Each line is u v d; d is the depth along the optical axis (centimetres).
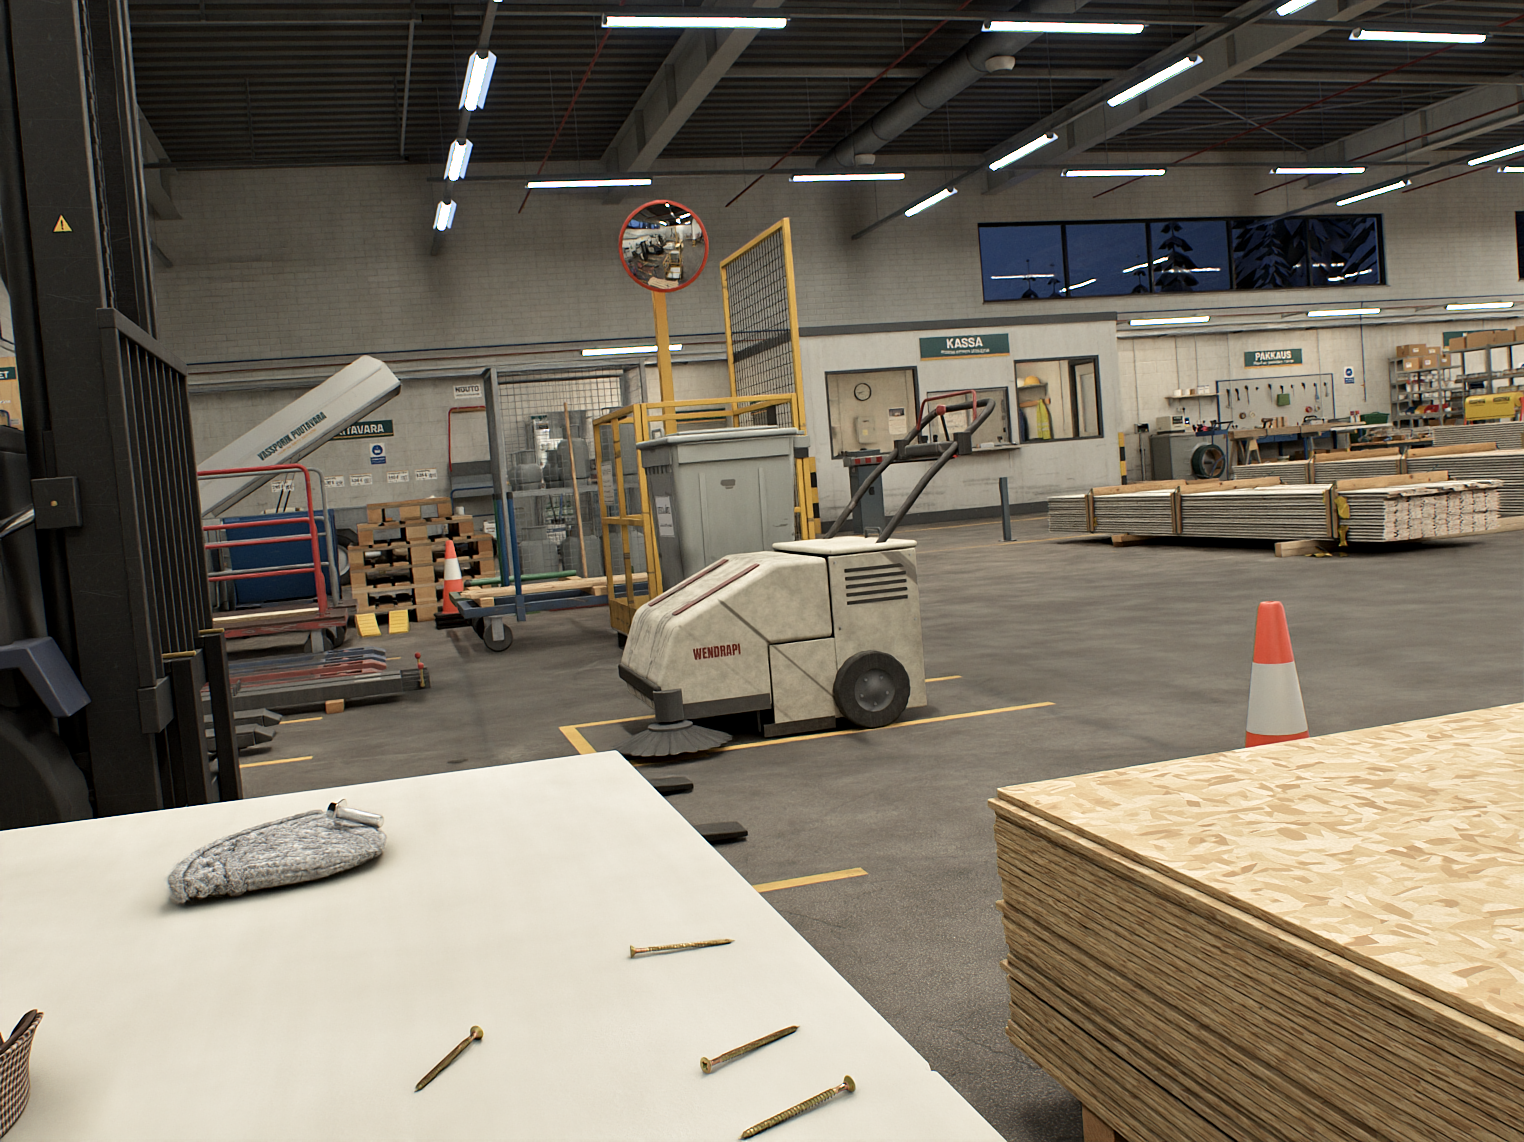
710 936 93.4
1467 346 2237.4
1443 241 2442.5
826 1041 74.5
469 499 1988.9
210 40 1354.7
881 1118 65.1
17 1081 71.3
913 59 1629.6
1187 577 828.5
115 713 270.8
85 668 268.9
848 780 366.8
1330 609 627.3
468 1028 80.4
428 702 573.2
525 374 1039.5
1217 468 2064.3
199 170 1853.6
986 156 2184.4
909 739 414.3
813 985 82.9
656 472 540.1
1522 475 971.6
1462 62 1819.7
